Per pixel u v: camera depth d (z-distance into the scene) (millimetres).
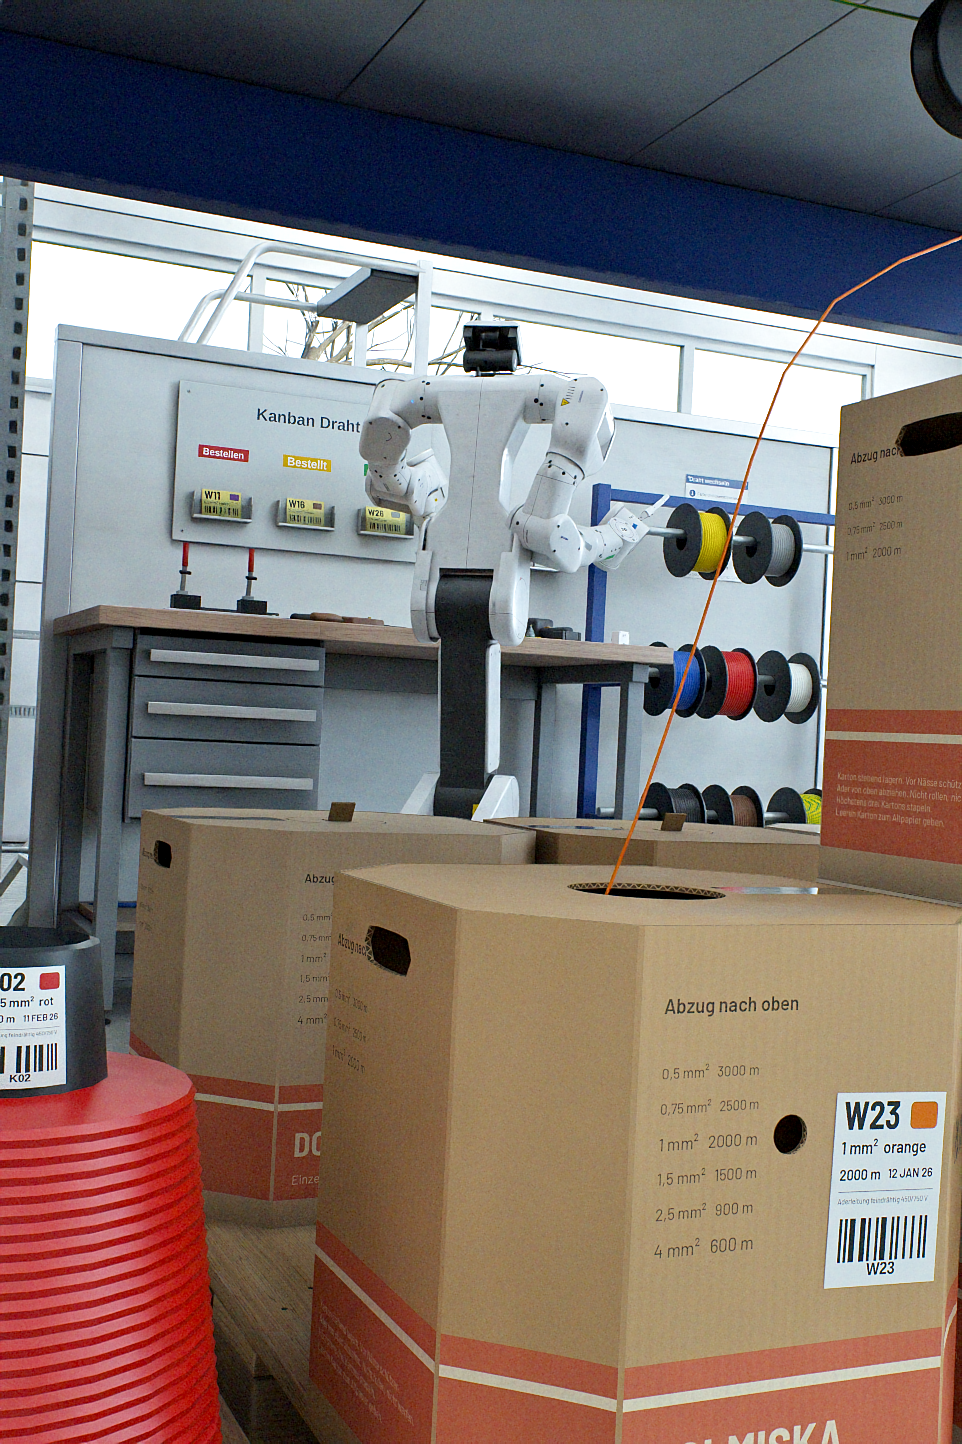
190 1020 1654
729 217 2195
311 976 1631
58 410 3910
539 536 3253
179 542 4040
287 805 3512
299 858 1624
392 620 4268
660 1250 946
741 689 4274
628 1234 938
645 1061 941
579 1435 946
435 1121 996
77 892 3839
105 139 1862
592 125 2011
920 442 1476
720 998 961
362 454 3515
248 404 4090
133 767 3379
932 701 1237
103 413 3962
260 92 1934
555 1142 956
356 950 1141
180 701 3416
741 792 4392
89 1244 872
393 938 1292
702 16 1699
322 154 1965
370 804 4249
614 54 1802
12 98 1821
